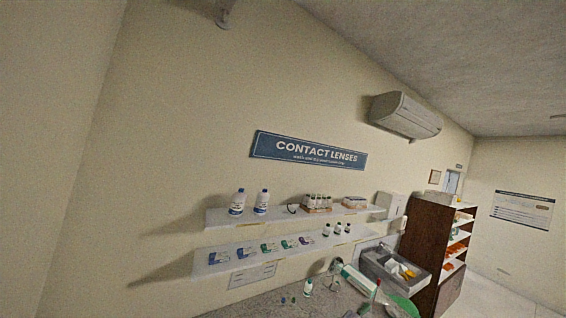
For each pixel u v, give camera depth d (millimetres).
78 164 479
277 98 782
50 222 437
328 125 970
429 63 1055
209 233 694
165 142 581
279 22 743
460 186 2577
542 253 1893
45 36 310
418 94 1489
